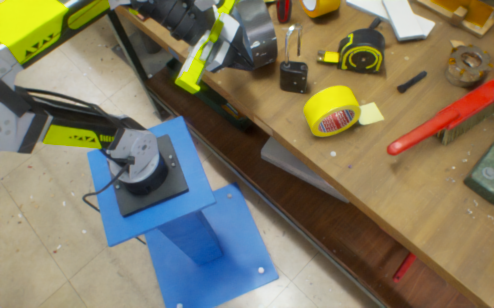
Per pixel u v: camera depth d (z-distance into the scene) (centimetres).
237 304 128.5
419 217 58.1
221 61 54.5
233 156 129.6
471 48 66.8
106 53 188.4
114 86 177.8
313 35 77.3
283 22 78.7
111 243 69.7
